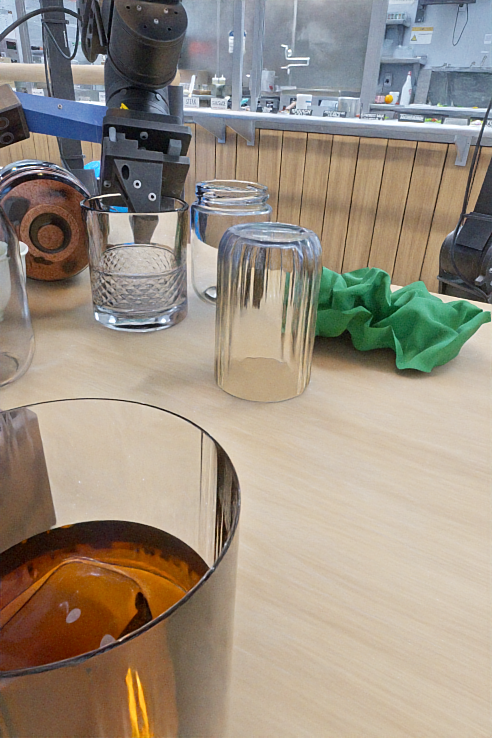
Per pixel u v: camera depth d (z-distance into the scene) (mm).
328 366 373
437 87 4652
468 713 164
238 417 309
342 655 179
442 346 361
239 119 2258
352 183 2248
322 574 209
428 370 362
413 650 182
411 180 2123
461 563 217
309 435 295
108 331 410
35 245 462
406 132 2057
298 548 221
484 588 207
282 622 189
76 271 496
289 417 311
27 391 324
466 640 186
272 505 243
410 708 164
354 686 170
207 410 314
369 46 2066
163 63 412
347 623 190
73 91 838
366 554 220
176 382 343
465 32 4663
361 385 350
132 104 432
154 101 441
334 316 375
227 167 2516
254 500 246
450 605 199
